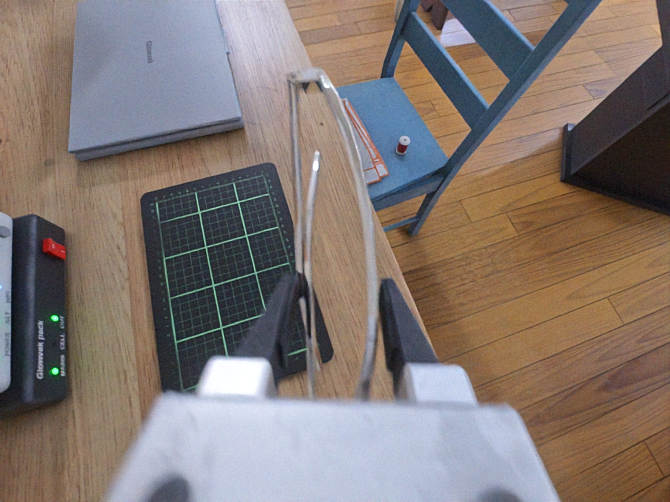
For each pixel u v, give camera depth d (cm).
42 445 27.4
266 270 34.1
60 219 35.9
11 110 41.9
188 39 44.9
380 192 73.9
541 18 175.8
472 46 163.5
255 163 39.9
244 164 39.8
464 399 6.4
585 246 120.5
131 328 31.6
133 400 29.1
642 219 126.3
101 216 36.3
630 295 113.4
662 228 125.0
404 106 84.7
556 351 104.7
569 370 102.5
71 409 28.6
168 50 43.9
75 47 43.5
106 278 33.5
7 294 26.4
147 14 46.8
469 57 160.0
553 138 141.1
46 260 30.6
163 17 46.6
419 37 72.2
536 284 113.7
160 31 45.4
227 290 33.1
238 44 48.4
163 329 31.3
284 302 9.5
